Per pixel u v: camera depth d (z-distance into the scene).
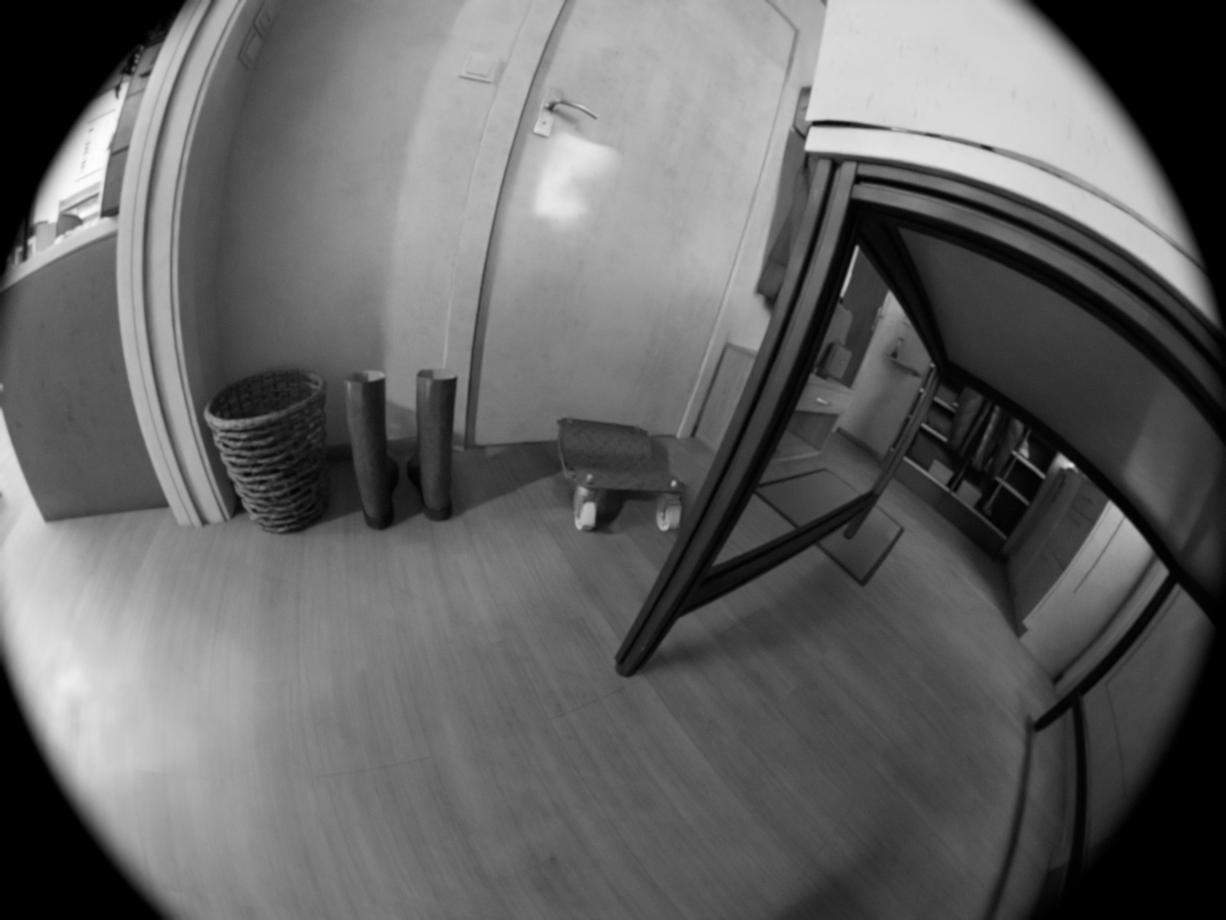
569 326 0.998
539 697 0.488
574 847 0.290
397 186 0.541
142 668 0.171
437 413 0.618
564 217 0.790
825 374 1.405
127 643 0.172
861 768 0.408
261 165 0.318
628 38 0.483
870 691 0.574
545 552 0.775
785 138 0.863
